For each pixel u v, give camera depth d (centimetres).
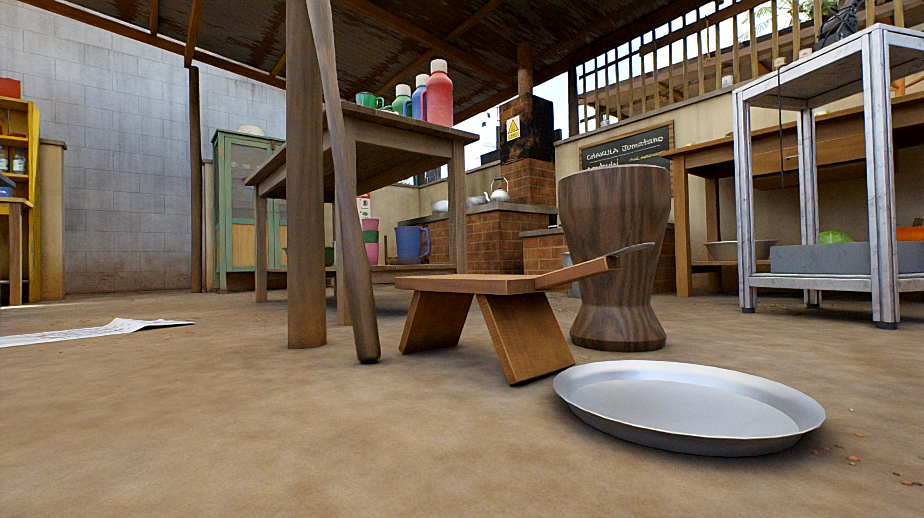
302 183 104.9
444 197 508.0
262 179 245.6
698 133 273.5
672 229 267.2
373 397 63.3
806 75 131.0
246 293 359.8
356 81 453.9
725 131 260.7
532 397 61.5
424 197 544.7
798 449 42.8
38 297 315.0
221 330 138.7
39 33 417.7
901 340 96.1
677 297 221.3
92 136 441.1
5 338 128.1
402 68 421.2
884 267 111.0
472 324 138.7
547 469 39.9
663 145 291.2
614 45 328.1
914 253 123.9
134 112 464.3
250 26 365.2
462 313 99.3
